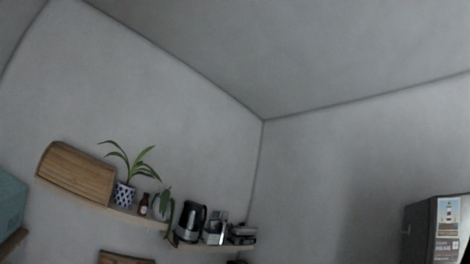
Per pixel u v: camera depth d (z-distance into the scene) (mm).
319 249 760
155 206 830
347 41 590
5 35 475
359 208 652
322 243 763
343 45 620
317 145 1084
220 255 1199
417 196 363
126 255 824
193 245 869
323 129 1078
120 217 685
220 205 1274
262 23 740
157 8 850
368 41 520
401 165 499
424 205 187
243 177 1455
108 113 924
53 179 522
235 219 1339
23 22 583
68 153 643
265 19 713
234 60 1065
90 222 755
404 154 497
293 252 902
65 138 757
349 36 563
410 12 288
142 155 909
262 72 1070
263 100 1376
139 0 819
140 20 967
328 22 570
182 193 1115
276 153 1423
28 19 617
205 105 1333
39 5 662
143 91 1071
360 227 600
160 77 1153
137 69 1065
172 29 977
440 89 330
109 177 717
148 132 1052
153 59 1140
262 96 1328
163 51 1193
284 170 1278
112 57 976
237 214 1359
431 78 378
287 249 952
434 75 353
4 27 448
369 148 715
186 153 1181
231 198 1346
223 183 1322
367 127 763
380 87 676
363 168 715
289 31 714
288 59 877
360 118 825
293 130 1341
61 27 788
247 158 1515
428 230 136
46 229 595
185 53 1160
